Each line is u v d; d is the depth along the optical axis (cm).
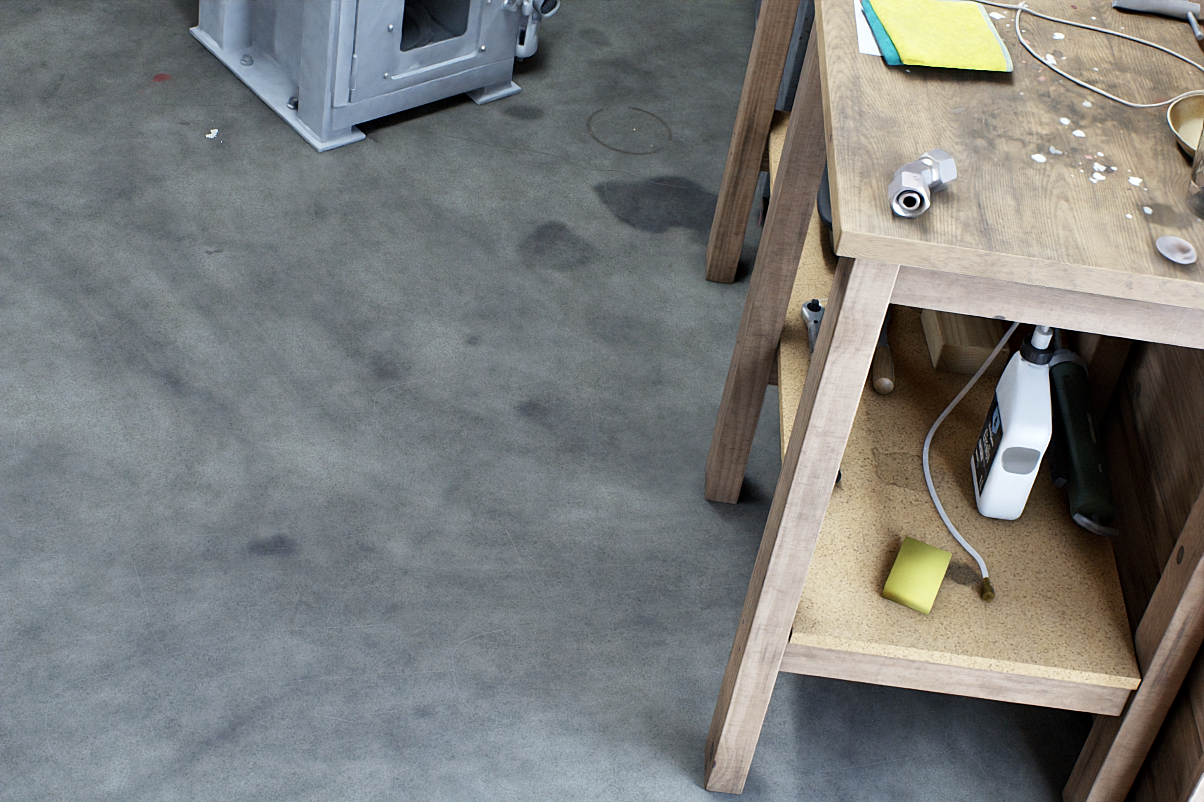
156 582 269.1
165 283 316.8
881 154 209.5
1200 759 233.5
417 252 332.7
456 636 270.0
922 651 238.8
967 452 267.4
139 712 252.3
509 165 355.9
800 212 264.5
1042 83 225.8
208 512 280.4
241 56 367.7
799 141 257.6
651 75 386.2
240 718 254.0
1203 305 202.1
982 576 249.8
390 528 283.4
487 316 322.8
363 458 293.4
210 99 357.4
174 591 268.4
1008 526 257.5
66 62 359.3
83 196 330.5
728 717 247.5
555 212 347.3
